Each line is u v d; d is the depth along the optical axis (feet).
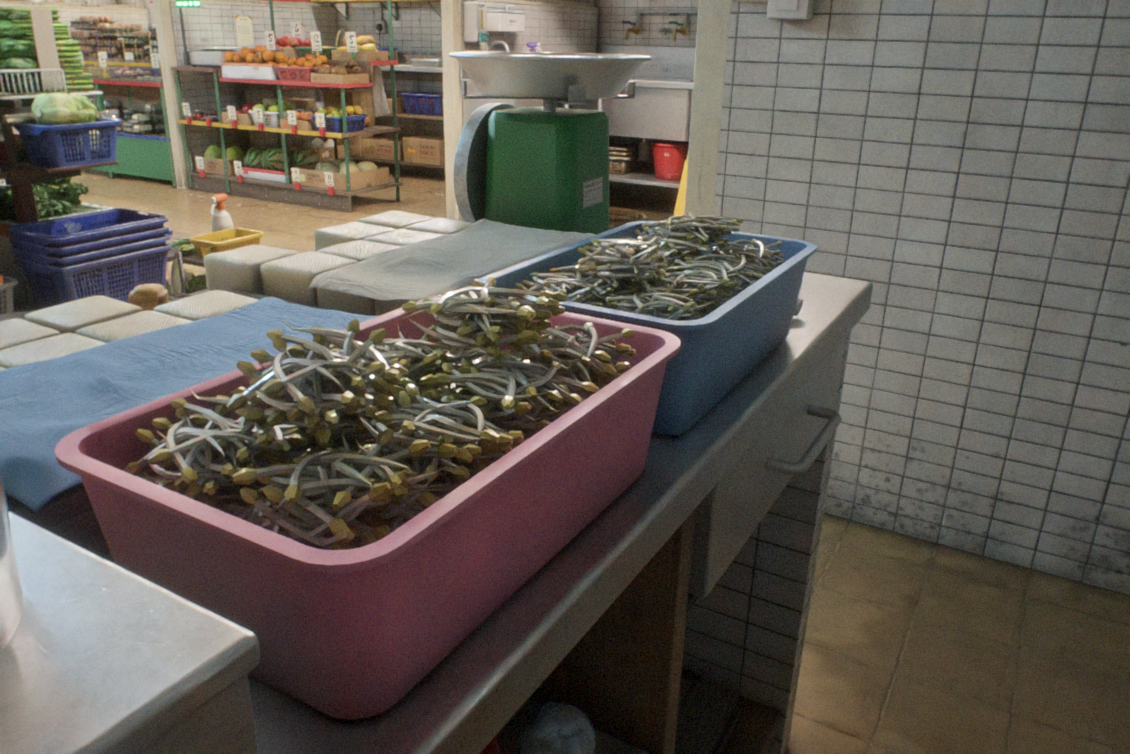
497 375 1.697
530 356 1.862
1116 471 5.837
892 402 6.477
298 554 1.107
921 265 6.076
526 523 1.513
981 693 5.099
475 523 1.345
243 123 19.178
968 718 4.906
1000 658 5.395
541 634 1.495
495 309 1.730
